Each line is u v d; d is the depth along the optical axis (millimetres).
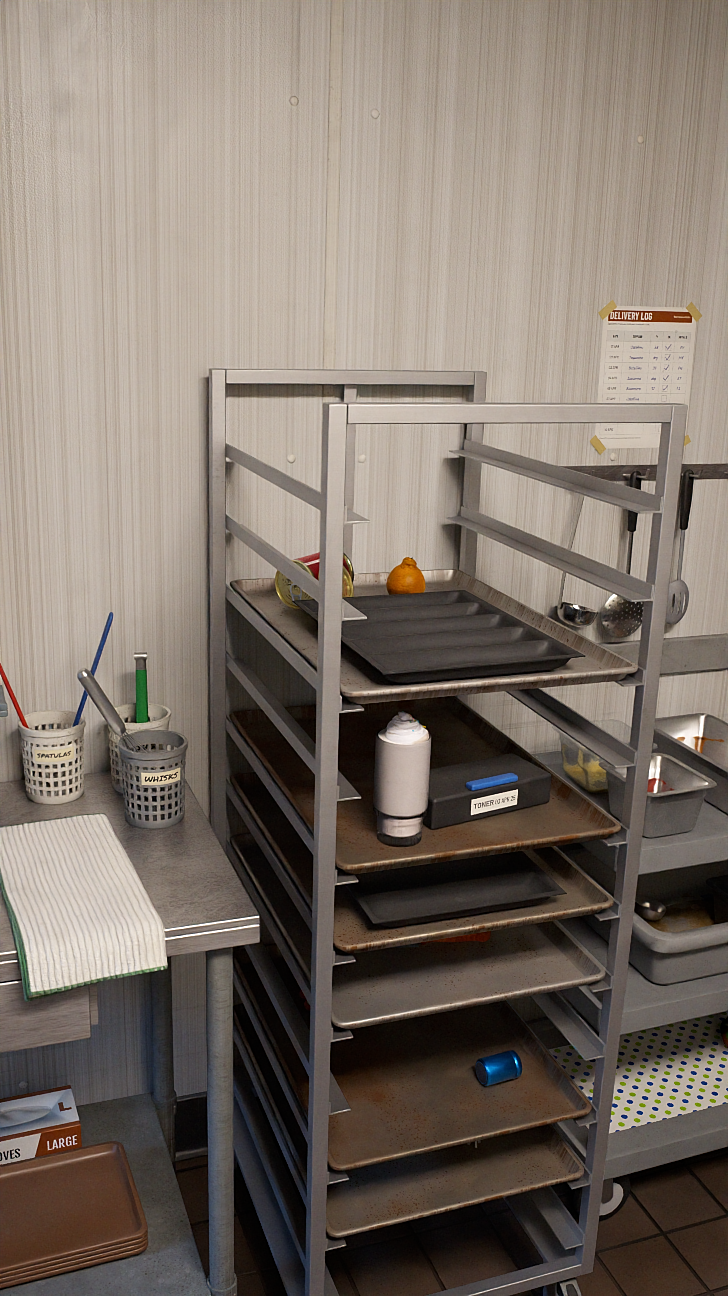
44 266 1945
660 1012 2193
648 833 2148
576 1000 2246
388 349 2185
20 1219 2011
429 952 1960
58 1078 2373
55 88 1876
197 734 2269
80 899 1719
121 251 1979
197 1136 2511
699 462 2484
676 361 2397
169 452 2101
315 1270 1833
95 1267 1958
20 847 1870
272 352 2114
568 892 1908
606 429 2385
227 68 1955
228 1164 1853
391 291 2157
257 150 2008
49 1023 1646
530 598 2436
